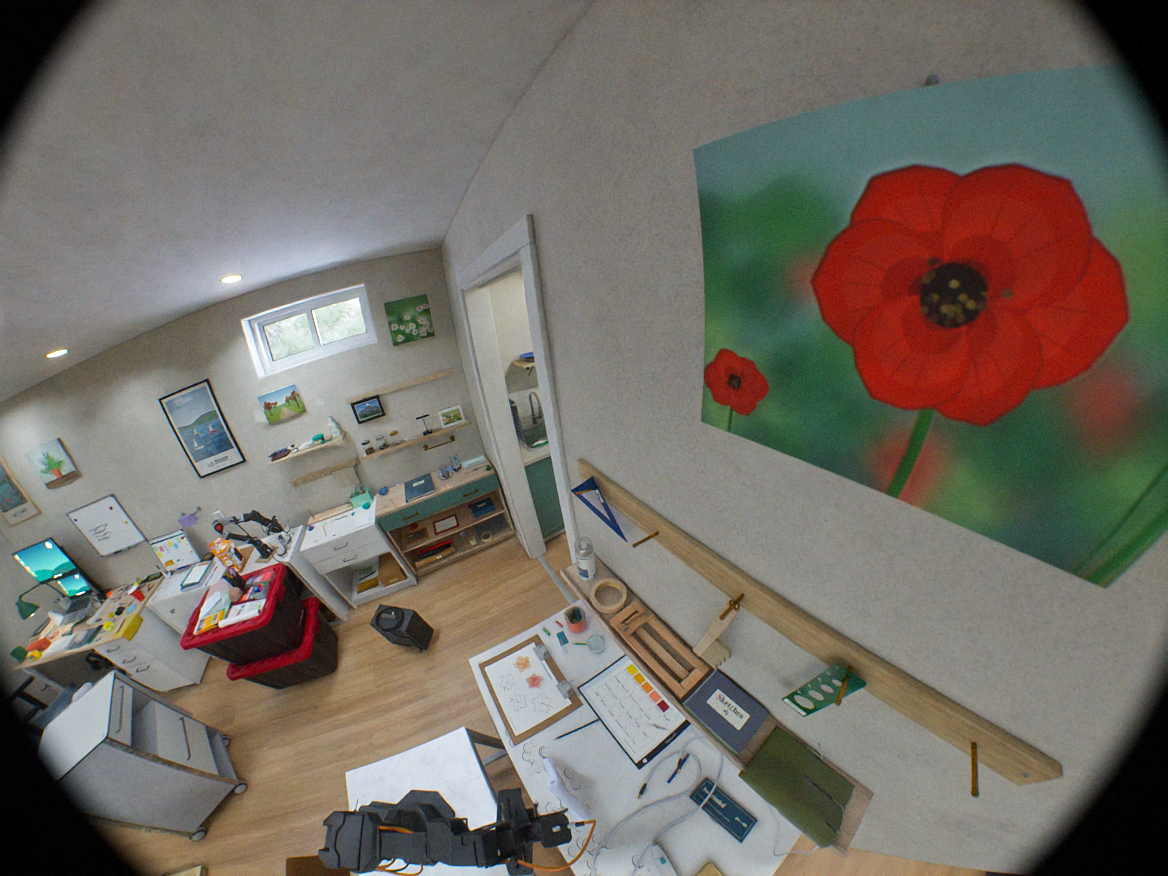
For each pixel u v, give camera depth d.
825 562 0.223
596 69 0.243
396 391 1.726
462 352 1.792
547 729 0.562
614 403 0.487
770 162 0.150
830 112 0.096
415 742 0.774
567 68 0.277
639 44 0.182
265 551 1.071
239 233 0.461
